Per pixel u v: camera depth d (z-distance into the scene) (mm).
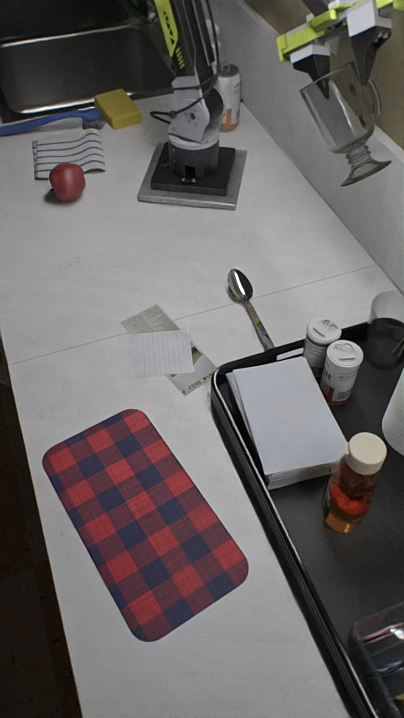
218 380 819
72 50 1601
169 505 727
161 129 1278
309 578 632
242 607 652
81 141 1225
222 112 1059
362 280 981
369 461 588
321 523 708
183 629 638
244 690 601
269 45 1158
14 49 1549
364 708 559
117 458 768
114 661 618
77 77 1656
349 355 759
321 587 660
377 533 700
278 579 672
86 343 894
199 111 1009
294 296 957
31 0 1830
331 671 612
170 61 1473
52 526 711
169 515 719
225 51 1368
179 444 783
